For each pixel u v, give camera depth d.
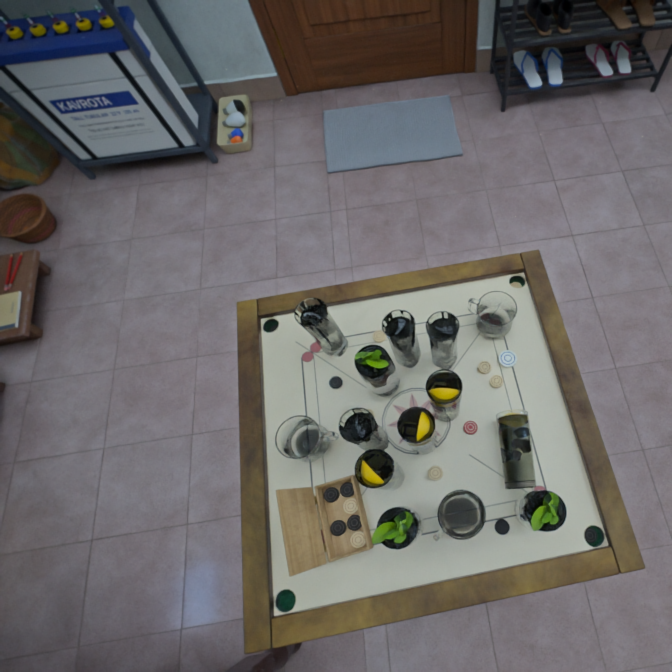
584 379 1.303
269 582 0.665
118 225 1.550
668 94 1.737
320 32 1.576
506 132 1.678
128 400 1.307
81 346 1.376
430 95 1.762
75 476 1.227
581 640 1.058
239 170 1.634
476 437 0.753
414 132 1.680
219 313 1.410
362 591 0.669
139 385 1.324
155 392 1.315
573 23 1.679
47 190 1.617
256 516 0.697
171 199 1.589
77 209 1.581
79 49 1.221
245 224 1.541
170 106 1.428
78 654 1.067
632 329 1.361
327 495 0.710
